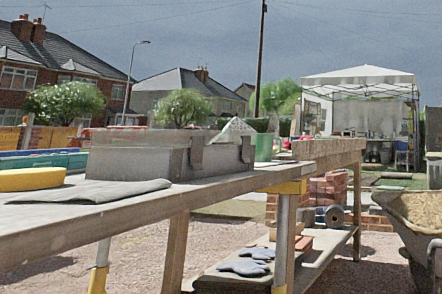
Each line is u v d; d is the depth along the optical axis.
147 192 0.593
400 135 10.998
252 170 0.944
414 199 1.922
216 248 2.762
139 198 0.540
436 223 1.619
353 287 2.093
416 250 1.638
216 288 1.417
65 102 21.006
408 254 1.974
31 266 2.473
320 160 1.764
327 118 11.620
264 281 1.407
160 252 2.688
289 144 1.792
